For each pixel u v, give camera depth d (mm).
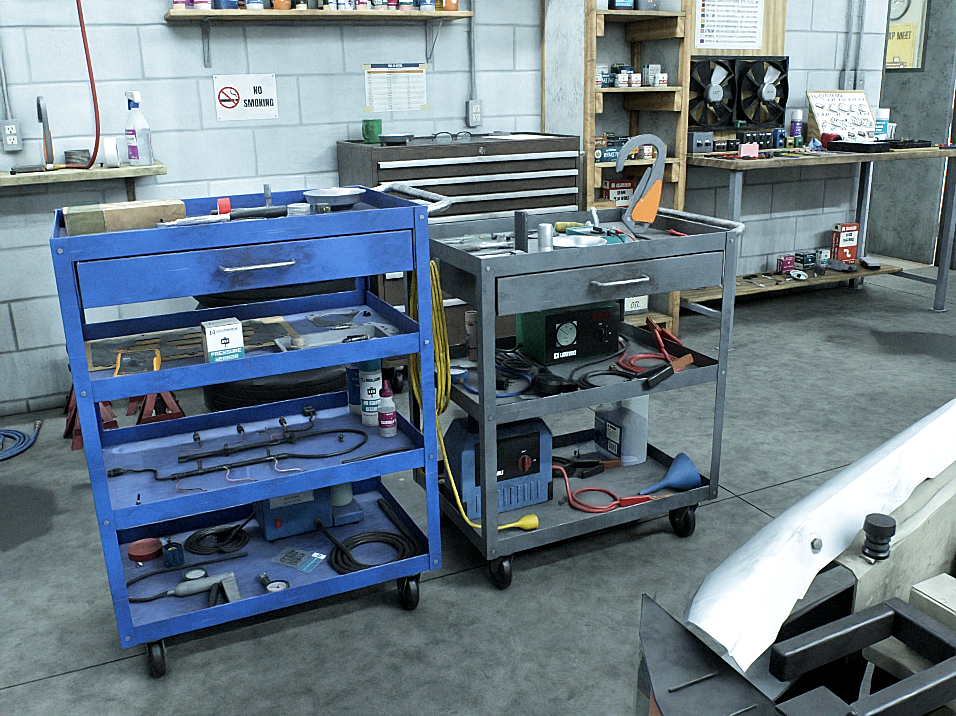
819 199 4898
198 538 2140
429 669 1845
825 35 4603
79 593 2146
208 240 1590
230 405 3172
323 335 1886
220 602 1880
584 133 3679
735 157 3857
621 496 2329
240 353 1729
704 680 680
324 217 1672
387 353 1807
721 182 4562
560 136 3670
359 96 3624
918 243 5736
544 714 1702
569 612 2036
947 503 864
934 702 656
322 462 1942
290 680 1817
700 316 4580
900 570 835
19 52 3048
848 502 828
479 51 3796
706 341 4137
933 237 5638
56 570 2252
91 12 3113
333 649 1918
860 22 4684
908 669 753
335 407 2276
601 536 2378
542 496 2297
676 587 2125
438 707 1729
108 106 3224
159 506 1685
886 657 771
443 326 2038
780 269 4700
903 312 4575
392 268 1758
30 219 3212
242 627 2002
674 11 3813
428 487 1935
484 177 3384
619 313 2378
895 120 5741
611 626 1978
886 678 1135
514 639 1941
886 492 858
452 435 2213
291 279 1674
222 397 3181
